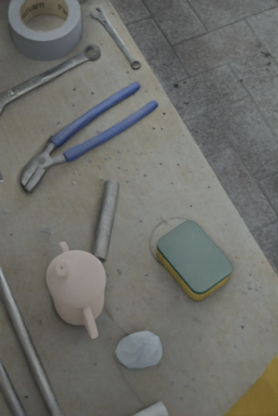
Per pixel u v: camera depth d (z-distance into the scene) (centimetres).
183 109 215.7
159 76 220.7
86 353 101.5
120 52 124.2
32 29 126.0
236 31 228.7
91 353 101.5
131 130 117.4
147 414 96.1
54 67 121.5
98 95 120.3
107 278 106.4
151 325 103.4
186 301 105.0
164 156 115.5
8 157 114.9
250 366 101.1
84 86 121.0
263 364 101.3
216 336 102.9
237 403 98.4
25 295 105.0
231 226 110.4
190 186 113.2
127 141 116.5
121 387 99.5
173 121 118.3
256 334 103.1
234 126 213.4
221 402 98.9
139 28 228.6
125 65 123.0
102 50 124.3
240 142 211.1
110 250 108.3
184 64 222.8
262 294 105.7
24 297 104.9
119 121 118.1
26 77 121.6
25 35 119.1
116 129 115.8
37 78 120.5
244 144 210.8
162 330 103.1
